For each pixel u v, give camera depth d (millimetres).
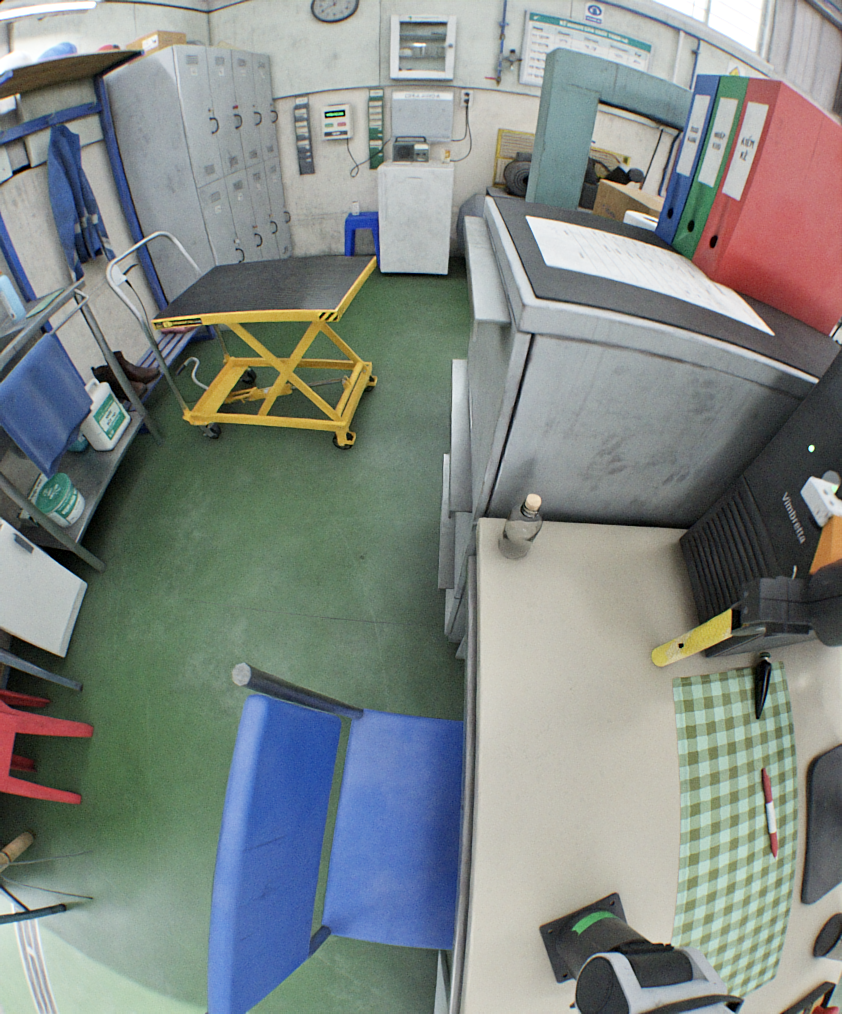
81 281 820
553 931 223
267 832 264
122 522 1298
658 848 268
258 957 188
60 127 519
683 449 384
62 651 949
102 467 1202
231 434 1563
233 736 929
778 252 300
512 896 253
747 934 168
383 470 1469
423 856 463
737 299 349
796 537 257
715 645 361
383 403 1678
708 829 270
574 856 274
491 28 1102
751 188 246
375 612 1167
